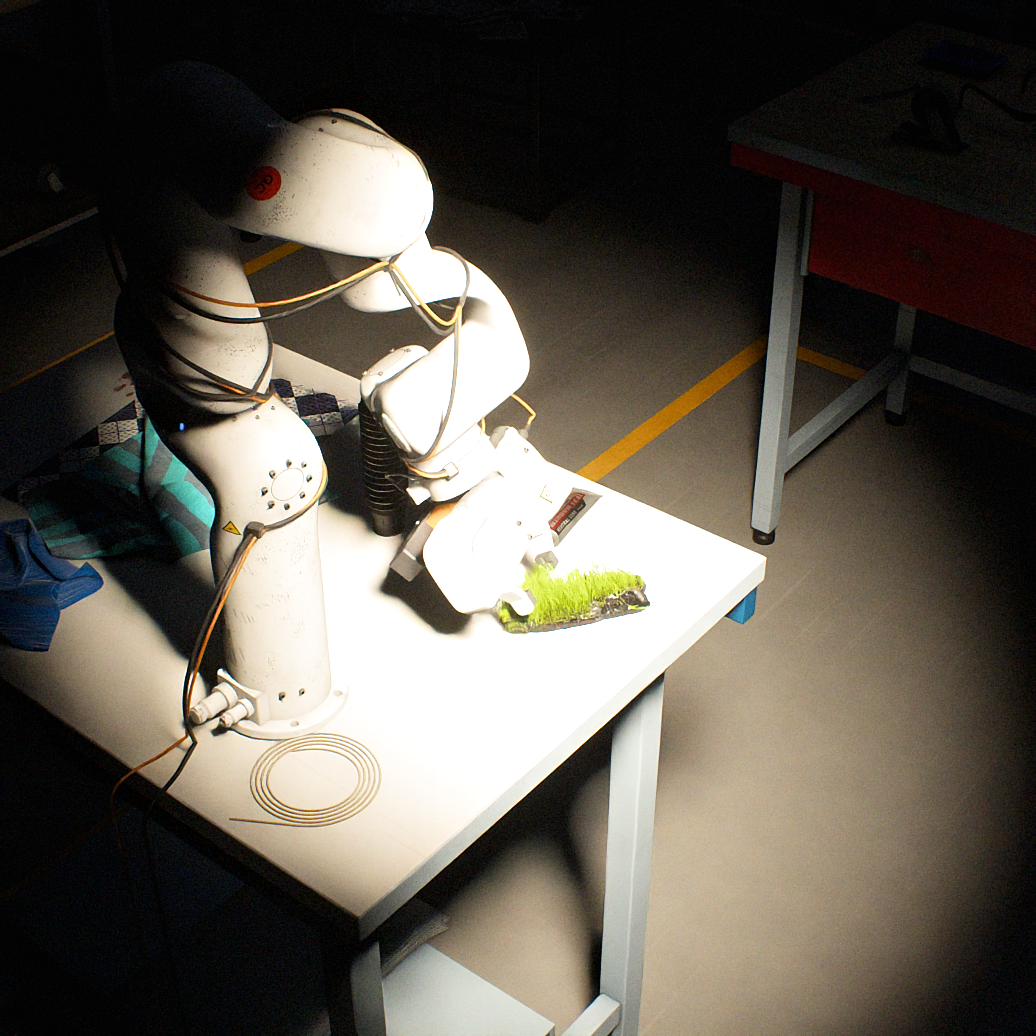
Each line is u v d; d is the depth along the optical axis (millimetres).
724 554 1736
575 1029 2060
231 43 3935
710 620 1676
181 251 1225
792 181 2686
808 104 2779
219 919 2180
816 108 2765
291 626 1457
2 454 1894
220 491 1365
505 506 1587
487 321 1445
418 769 1479
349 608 1665
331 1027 1586
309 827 1421
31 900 2201
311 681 1506
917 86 2848
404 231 1233
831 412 3240
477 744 1506
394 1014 2055
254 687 1494
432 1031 2034
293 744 1502
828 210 2701
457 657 1604
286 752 1494
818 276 4014
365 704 1549
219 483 1362
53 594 1657
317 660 1502
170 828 1742
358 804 1441
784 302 2891
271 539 1396
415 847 1402
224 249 1247
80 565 1722
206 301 1250
